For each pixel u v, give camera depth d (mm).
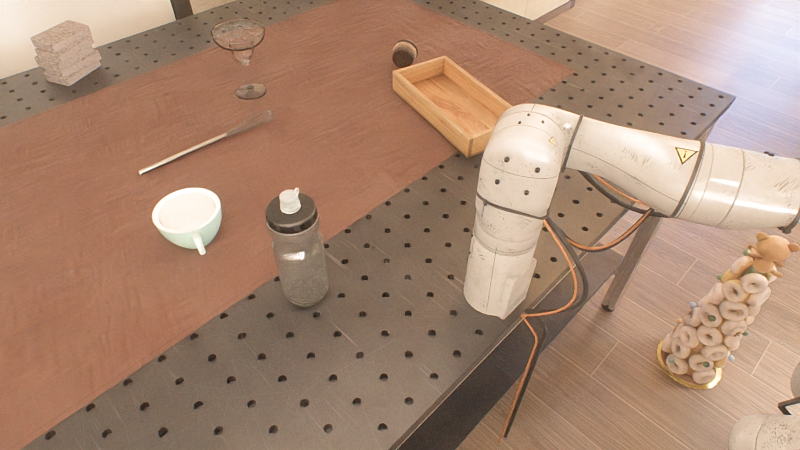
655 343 1778
